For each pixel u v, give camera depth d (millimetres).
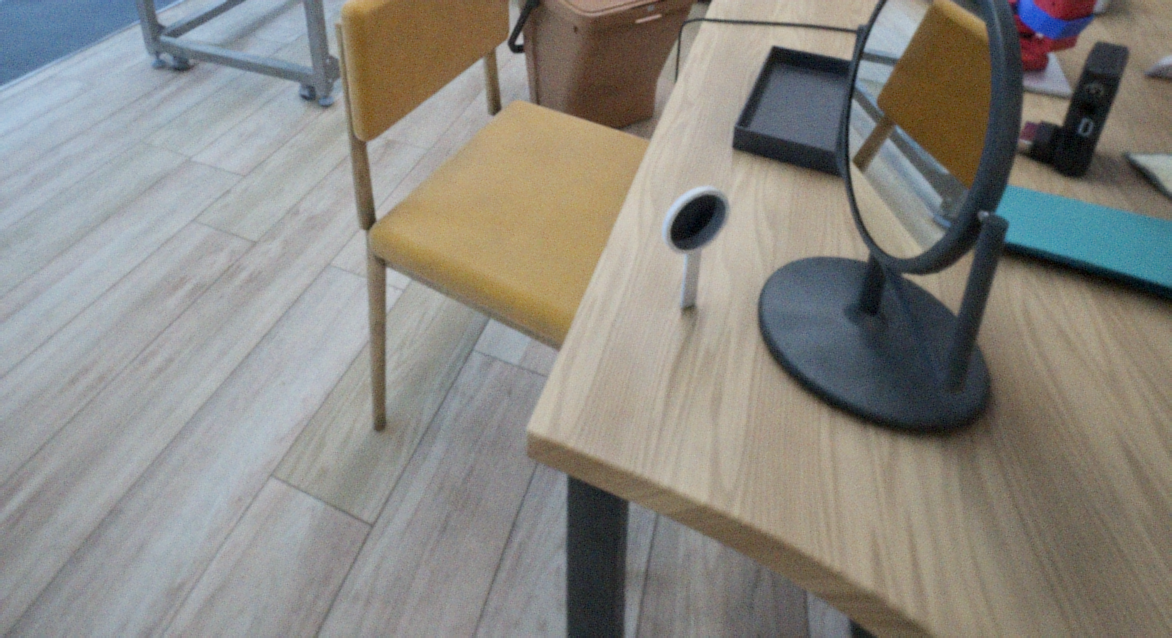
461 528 1157
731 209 695
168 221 1829
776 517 446
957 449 487
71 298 1608
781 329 551
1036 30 882
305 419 1331
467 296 1017
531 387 1380
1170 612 442
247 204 1881
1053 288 606
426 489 1212
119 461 1278
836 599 433
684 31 2728
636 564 1111
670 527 1155
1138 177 736
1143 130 806
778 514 447
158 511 1203
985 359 545
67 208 1884
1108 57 708
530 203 1135
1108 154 767
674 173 746
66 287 1637
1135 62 937
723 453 480
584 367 540
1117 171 742
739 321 576
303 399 1368
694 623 1057
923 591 424
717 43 1004
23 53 2678
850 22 1055
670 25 1972
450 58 1185
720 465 473
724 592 1086
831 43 997
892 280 495
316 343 1482
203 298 1598
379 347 1220
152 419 1342
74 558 1168
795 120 822
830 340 537
